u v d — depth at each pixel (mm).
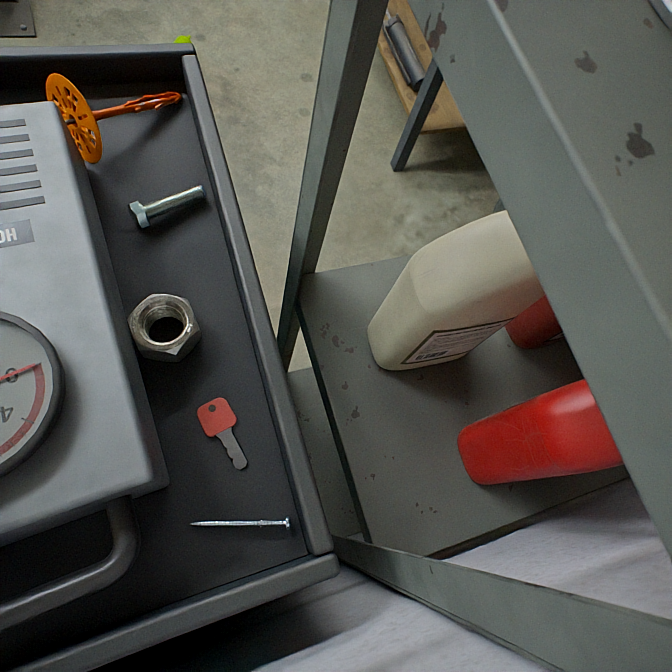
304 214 348
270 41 1752
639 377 108
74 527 277
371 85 1774
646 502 114
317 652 279
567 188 115
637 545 287
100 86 388
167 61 387
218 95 1617
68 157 292
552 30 126
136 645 242
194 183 373
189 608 252
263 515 299
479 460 398
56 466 231
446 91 1570
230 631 400
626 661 128
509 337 490
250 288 323
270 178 1539
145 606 270
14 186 277
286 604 436
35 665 232
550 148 117
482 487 429
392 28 1563
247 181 1518
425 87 1331
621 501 417
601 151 113
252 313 317
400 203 1605
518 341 473
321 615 358
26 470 228
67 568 269
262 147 1576
